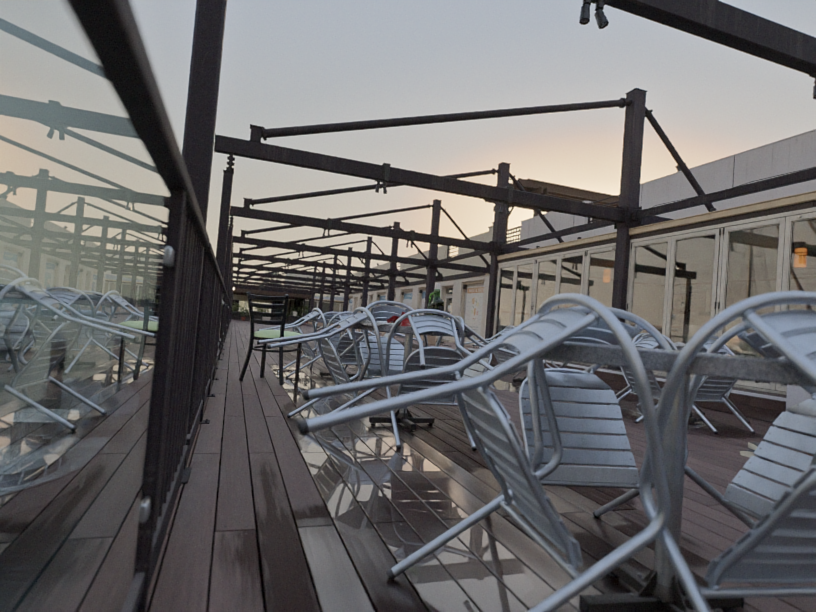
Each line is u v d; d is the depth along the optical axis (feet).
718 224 22.871
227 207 21.312
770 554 3.391
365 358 13.436
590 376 6.636
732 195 22.255
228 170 21.304
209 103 7.335
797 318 3.512
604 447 6.155
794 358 3.155
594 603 4.417
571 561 3.701
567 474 5.879
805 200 19.309
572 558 3.699
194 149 7.268
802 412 5.487
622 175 28.511
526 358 3.853
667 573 4.565
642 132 28.239
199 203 7.288
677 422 4.605
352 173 23.079
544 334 4.123
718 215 22.775
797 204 19.685
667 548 3.616
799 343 3.300
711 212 23.080
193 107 7.265
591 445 6.146
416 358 10.657
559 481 5.898
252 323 17.981
